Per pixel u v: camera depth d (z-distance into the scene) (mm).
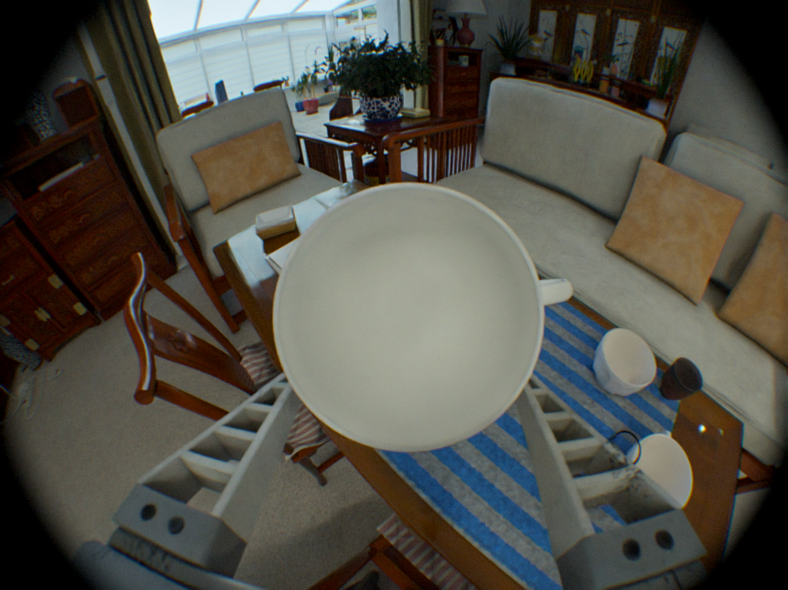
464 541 302
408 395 127
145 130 1144
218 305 1116
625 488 54
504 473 357
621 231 864
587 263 863
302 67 4879
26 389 895
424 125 1318
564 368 467
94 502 636
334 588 227
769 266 480
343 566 287
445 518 321
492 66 3006
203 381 1077
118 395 992
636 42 1726
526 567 258
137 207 1225
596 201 1035
